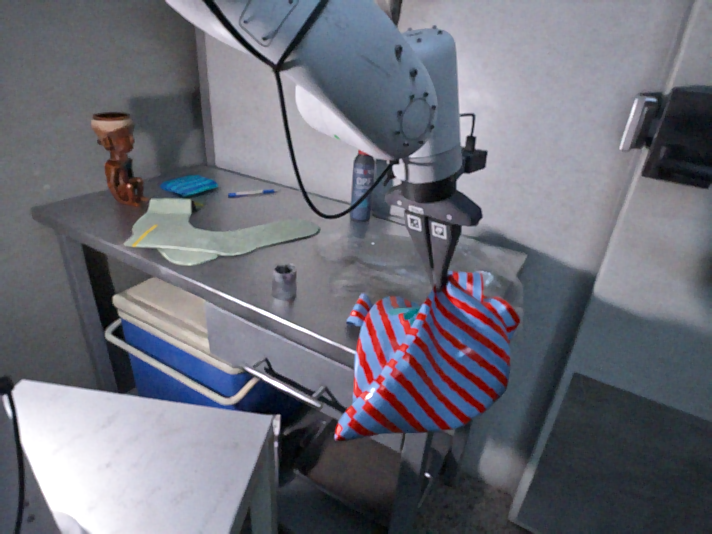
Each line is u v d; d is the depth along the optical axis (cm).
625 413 88.8
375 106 30.4
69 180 104.2
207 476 50.3
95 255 115.6
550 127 84.4
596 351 87.2
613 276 80.3
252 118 120.9
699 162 64.9
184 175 123.9
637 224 75.2
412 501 70.9
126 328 112.1
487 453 123.2
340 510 100.7
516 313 69.0
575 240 89.9
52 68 94.1
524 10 79.3
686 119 63.7
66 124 99.9
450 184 46.7
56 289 109.1
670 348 79.9
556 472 102.9
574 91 80.1
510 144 89.3
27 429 53.8
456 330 57.3
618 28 73.4
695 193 69.3
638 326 81.4
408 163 44.1
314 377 71.6
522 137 87.7
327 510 100.5
